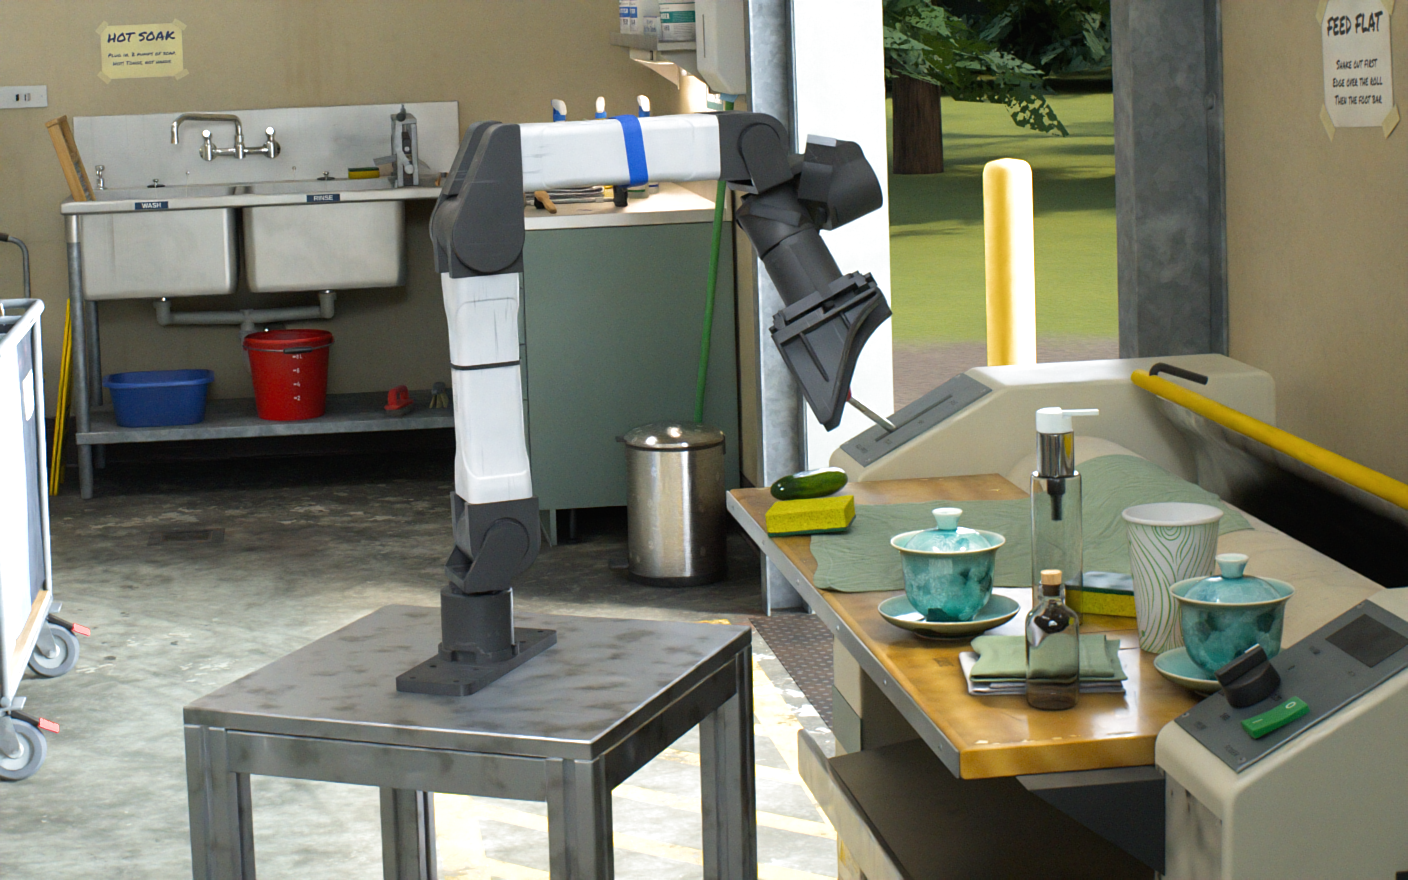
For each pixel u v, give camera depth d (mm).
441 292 8659
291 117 8561
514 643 2304
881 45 6122
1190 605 1939
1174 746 1817
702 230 7061
